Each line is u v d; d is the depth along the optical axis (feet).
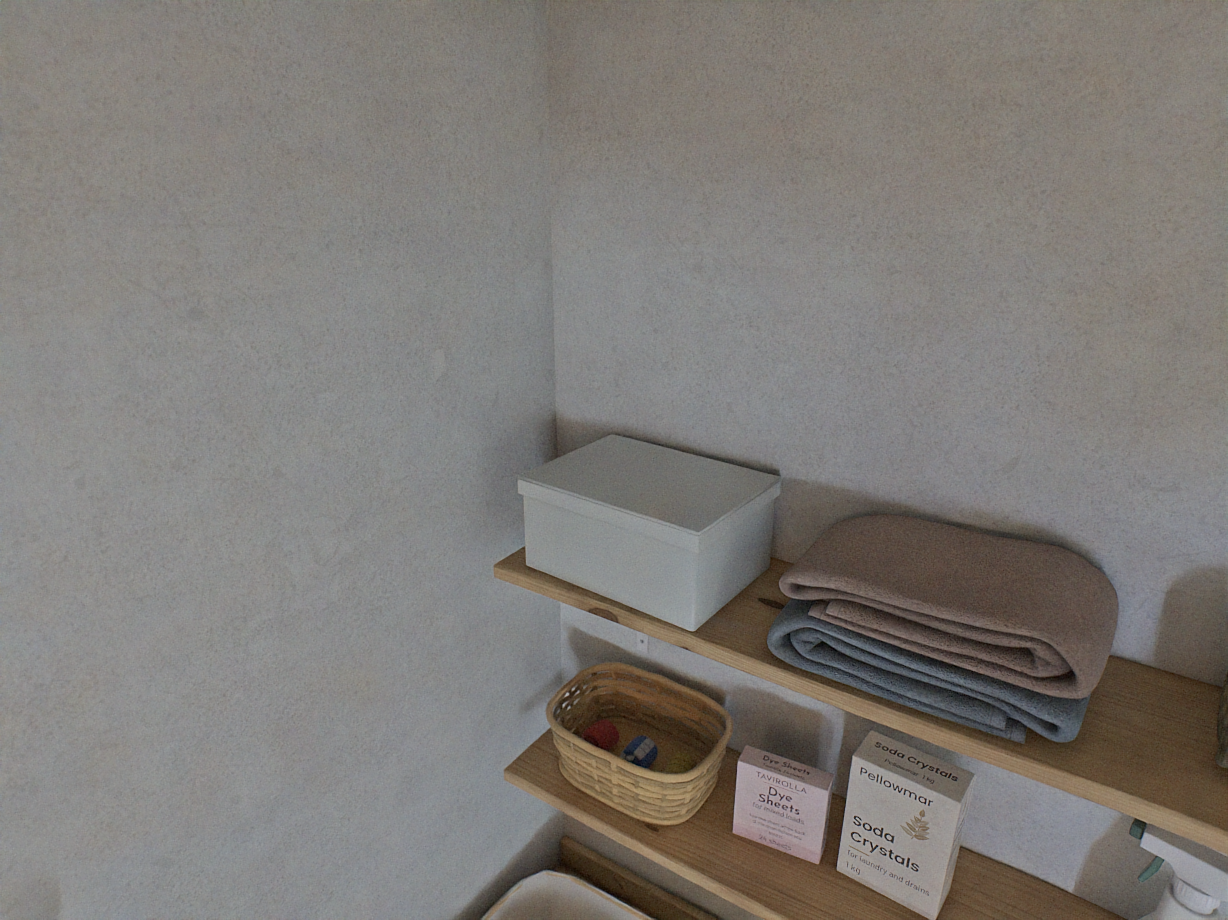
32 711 2.360
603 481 3.410
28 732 2.364
